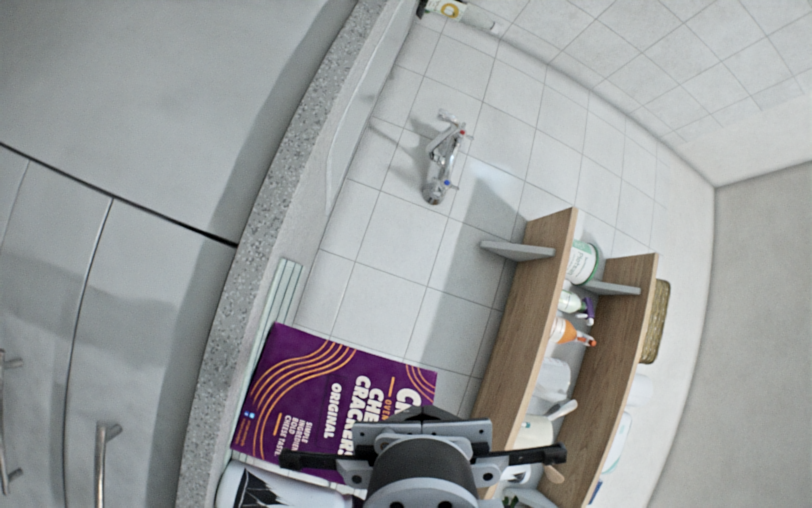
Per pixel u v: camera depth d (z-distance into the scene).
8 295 0.226
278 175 0.295
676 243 1.207
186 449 0.249
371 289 0.921
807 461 0.494
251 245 0.284
